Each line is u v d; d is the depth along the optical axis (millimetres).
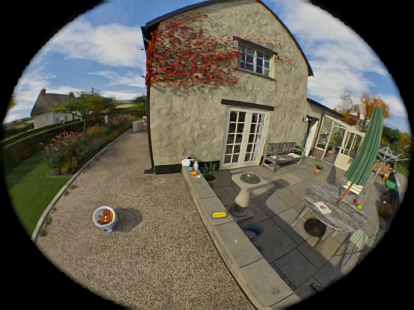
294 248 1100
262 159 3869
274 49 2414
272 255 1067
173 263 936
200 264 955
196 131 2795
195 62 2035
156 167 2834
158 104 2297
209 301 445
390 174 1974
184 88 2318
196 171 2379
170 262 945
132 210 1706
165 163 2870
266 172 3460
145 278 660
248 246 890
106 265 666
